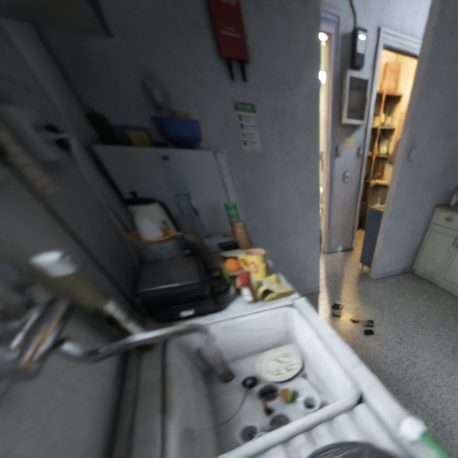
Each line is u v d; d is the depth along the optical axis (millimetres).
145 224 601
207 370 682
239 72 1090
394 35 1990
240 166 1360
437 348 1876
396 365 1703
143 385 427
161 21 900
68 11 508
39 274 346
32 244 358
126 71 945
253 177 1432
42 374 284
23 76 559
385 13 1876
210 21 951
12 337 221
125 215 889
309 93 1264
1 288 279
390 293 2577
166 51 954
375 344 1878
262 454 368
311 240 1978
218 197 1052
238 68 1079
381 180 4084
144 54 935
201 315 608
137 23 879
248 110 1199
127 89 978
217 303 600
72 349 277
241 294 704
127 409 388
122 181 868
